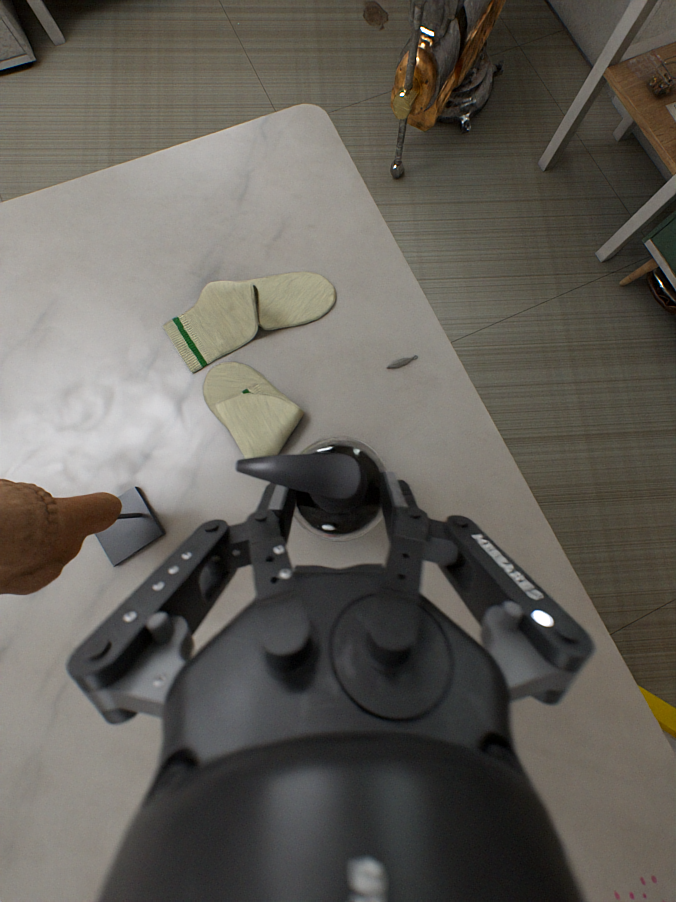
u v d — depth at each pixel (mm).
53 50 1288
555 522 1047
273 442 277
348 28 1350
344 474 108
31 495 169
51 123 1234
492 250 1203
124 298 310
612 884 246
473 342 1141
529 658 79
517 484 292
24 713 252
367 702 64
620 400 1121
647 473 1082
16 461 283
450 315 1155
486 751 58
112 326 305
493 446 297
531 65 1347
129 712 78
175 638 83
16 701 253
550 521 1047
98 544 274
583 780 256
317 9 1361
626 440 1099
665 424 1112
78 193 327
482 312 1161
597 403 1117
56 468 283
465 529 115
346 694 65
